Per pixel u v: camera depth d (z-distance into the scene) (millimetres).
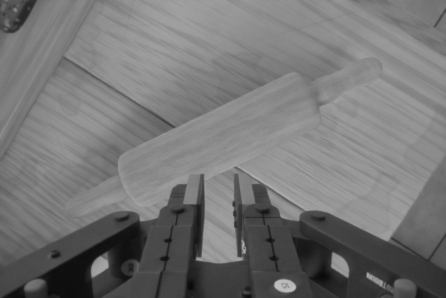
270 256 100
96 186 304
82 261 112
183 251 102
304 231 129
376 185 285
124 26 302
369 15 285
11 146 311
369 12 286
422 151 282
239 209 146
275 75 292
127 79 302
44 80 301
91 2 298
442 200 988
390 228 285
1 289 95
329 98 261
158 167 257
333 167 288
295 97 249
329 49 288
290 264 96
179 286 84
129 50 302
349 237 119
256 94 259
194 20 297
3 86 293
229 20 295
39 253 111
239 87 294
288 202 292
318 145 289
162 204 300
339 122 288
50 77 308
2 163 311
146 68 301
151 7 300
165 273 89
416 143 283
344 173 287
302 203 290
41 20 290
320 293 95
